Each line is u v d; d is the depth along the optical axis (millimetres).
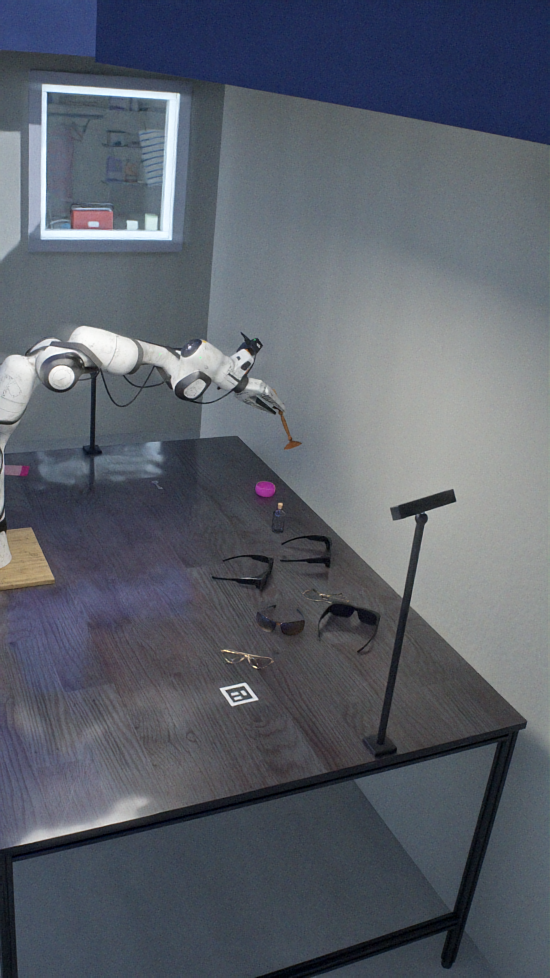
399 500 2966
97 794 1973
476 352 2545
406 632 2658
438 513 2780
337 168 3109
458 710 2353
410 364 2838
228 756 2121
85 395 5974
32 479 3323
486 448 2546
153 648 2473
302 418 3515
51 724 2160
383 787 3223
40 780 1993
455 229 2573
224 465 3593
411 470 2888
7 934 1937
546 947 2494
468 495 2639
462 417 2630
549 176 2223
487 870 2713
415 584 2927
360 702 2347
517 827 2569
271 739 2188
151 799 1976
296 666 2461
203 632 2563
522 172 2306
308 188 3302
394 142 2795
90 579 2754
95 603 2641
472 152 2472
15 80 5038
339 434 3273
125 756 2088
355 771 2142
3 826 1864
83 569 2802
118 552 2914
